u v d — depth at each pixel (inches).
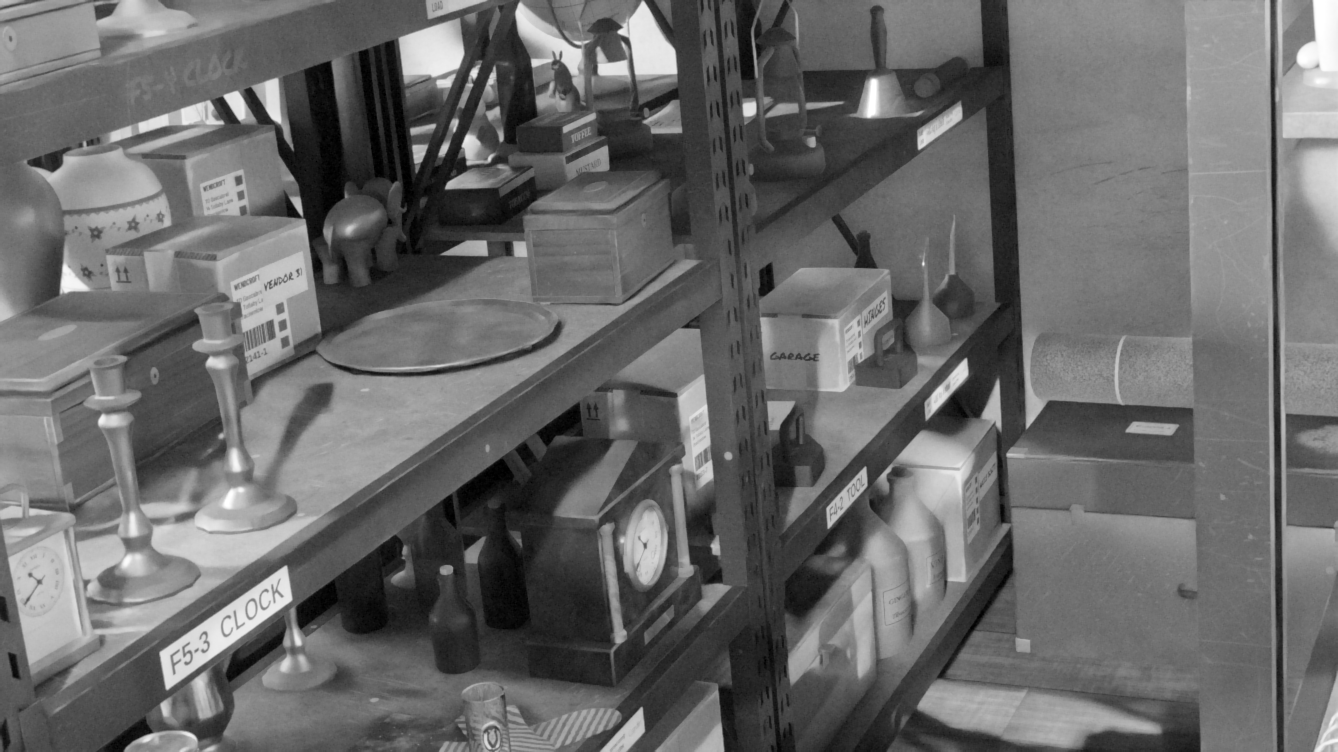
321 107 126.55
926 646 158.85
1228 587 46.04
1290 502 153.09
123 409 76.35
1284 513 47.11
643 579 115.35
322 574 82.33
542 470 113.26
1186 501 156.28
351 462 89.72
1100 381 167.41
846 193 136.35
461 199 131.06
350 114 124.39
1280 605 47.43
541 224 109.60
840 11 177.78
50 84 67.13
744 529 122.23
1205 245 43.99
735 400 120.28
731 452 120.80
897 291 183.31
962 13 173.58
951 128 157.09
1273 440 45.19
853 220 182.98
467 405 95.92
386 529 86.52
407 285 118.32
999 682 160.87
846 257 184.29
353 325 107.91
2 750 66.15
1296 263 168.65
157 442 92.40
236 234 103.83
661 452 116.19
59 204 109.07
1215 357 44.62
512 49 191.48
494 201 130.44
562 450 114.25
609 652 111.07
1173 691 156.82
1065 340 169.56
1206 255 44.05
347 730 109.72
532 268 110.63
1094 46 169.99
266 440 93.70
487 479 146.95
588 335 105.17
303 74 124.88
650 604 116.37
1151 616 160.15
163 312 95.02
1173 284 173.22
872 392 155.49
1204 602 46.37
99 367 75.36
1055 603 163.06
